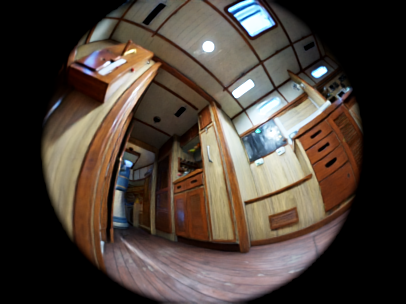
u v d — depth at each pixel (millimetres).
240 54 1047
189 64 1157
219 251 665
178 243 1000
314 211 396
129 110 593
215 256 564
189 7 484
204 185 1117
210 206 935
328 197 339
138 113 1672
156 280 203
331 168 391
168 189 1573
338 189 285
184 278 263
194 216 1021
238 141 1587
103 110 365
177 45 902
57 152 135
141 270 261
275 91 1391
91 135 288
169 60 1069
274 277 131
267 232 600
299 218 468
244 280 191
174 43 872
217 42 922
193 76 1308
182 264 440
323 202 361
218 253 621
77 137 230
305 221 417
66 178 147
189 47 961
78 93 251
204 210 966
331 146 426
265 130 1414
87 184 197
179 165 1756
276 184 1074
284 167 1070
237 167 1118
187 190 1289
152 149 2399
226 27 740
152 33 691
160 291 122
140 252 534
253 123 1611
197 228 932
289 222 507
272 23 565
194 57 1082
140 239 949
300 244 278
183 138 2062
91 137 286
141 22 512
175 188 1455
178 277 269
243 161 1343
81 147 237
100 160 288
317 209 383
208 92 1533
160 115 1794
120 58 405
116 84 406
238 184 885
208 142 1288
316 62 736
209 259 518
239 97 1600
